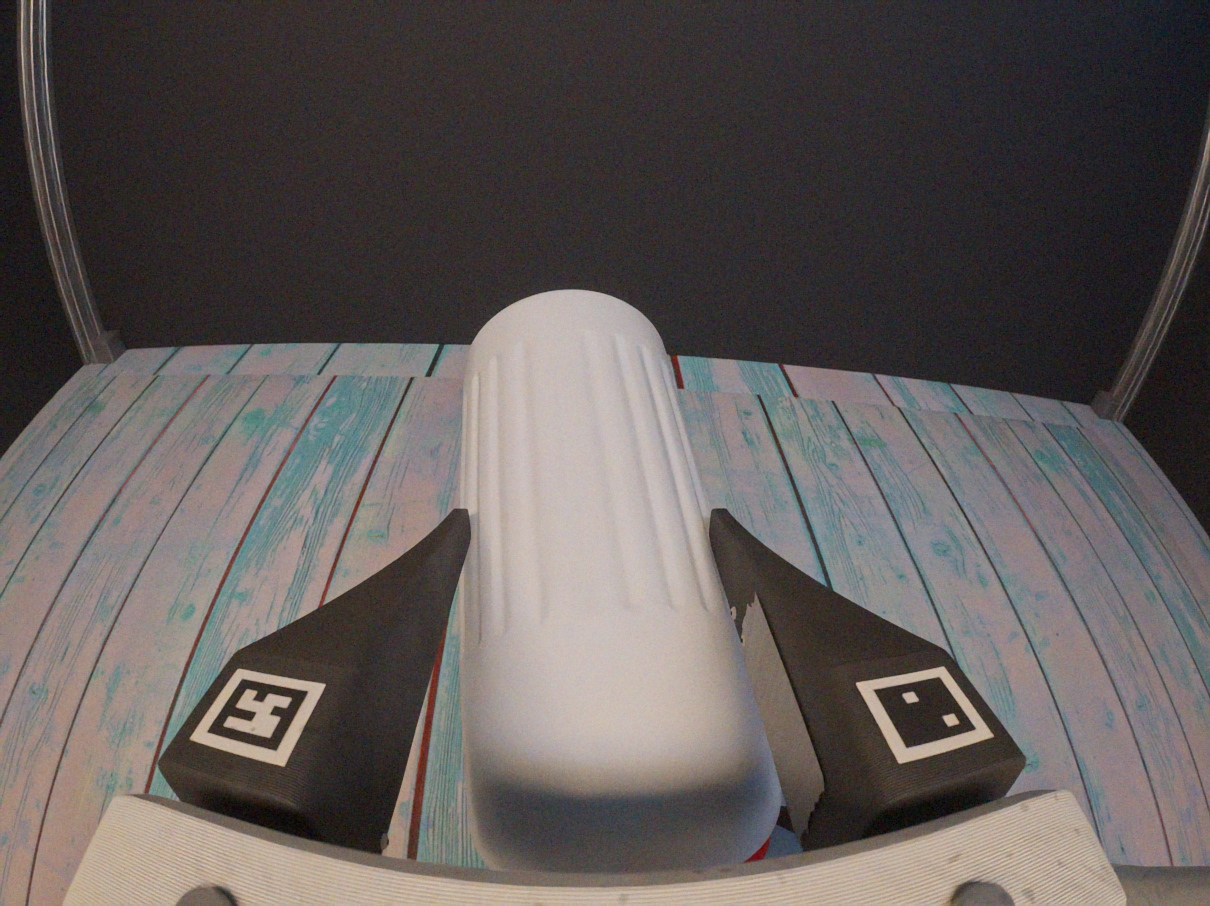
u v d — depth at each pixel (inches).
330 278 21.72
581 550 4.37
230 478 16.49
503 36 15.82
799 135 18.30
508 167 19.21
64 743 7.89
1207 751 8.45
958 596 14.99
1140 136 15.19
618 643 3.85
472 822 3.60
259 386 20.78
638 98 17.57
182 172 17.42
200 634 11.82
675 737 3.44
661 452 5.24
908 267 21.75
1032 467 20.72
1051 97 15.36
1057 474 20.49
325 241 20.59
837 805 1.98
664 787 3.19
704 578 4.56
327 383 21.23
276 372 21.73
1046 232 19.81
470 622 4.53
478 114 17.76
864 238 21.00
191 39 13.55
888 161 18.67
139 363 21.84
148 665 10.63
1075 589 15.07
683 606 4.18
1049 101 15.51
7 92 9.93
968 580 15.51
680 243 21.42
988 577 15.61
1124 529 17.69
